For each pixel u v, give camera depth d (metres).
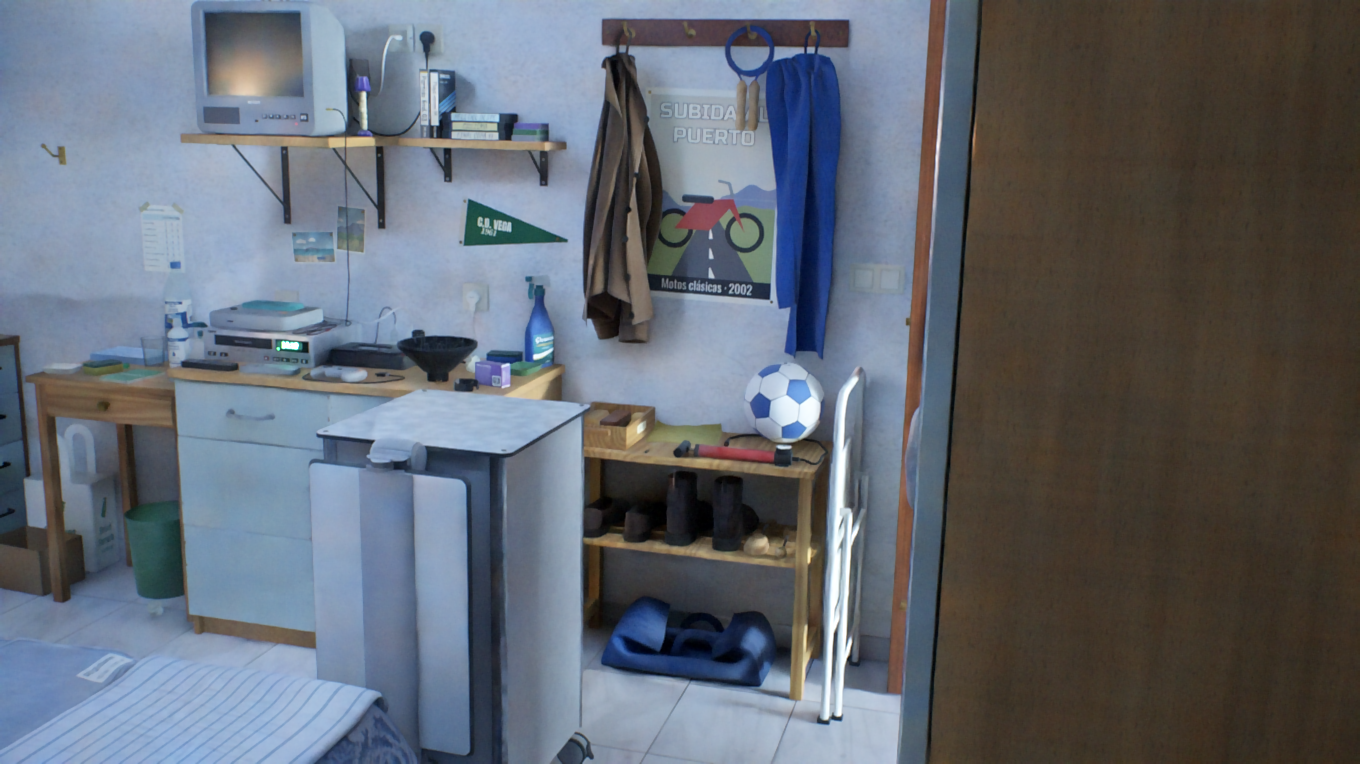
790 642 3.633
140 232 3.966
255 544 3.498
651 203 3.462
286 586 3.498
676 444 3.397
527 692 2.630
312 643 3.561
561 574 2.763
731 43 3.301
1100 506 0.774
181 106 3.836
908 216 3.311
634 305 3.392
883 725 3.190
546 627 2.703
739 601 3.661
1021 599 0.799
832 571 3.101
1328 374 0.724
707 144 3.416
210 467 3.486
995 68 0.740
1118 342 0.752
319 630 2.496
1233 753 0.782
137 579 3.899
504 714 2.520
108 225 3.993
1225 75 0.708
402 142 3.477
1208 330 0.737
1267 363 0.732
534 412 2.725
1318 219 0.710
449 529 2.360
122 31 3.840
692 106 3.406
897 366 3.398
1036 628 0.801
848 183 3.336
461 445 2.442
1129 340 0.750
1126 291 0.745
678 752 3.030
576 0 3.437
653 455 3.281
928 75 3.011
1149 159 0.727
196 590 3.585
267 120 3.325
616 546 3.367
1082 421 0.767
